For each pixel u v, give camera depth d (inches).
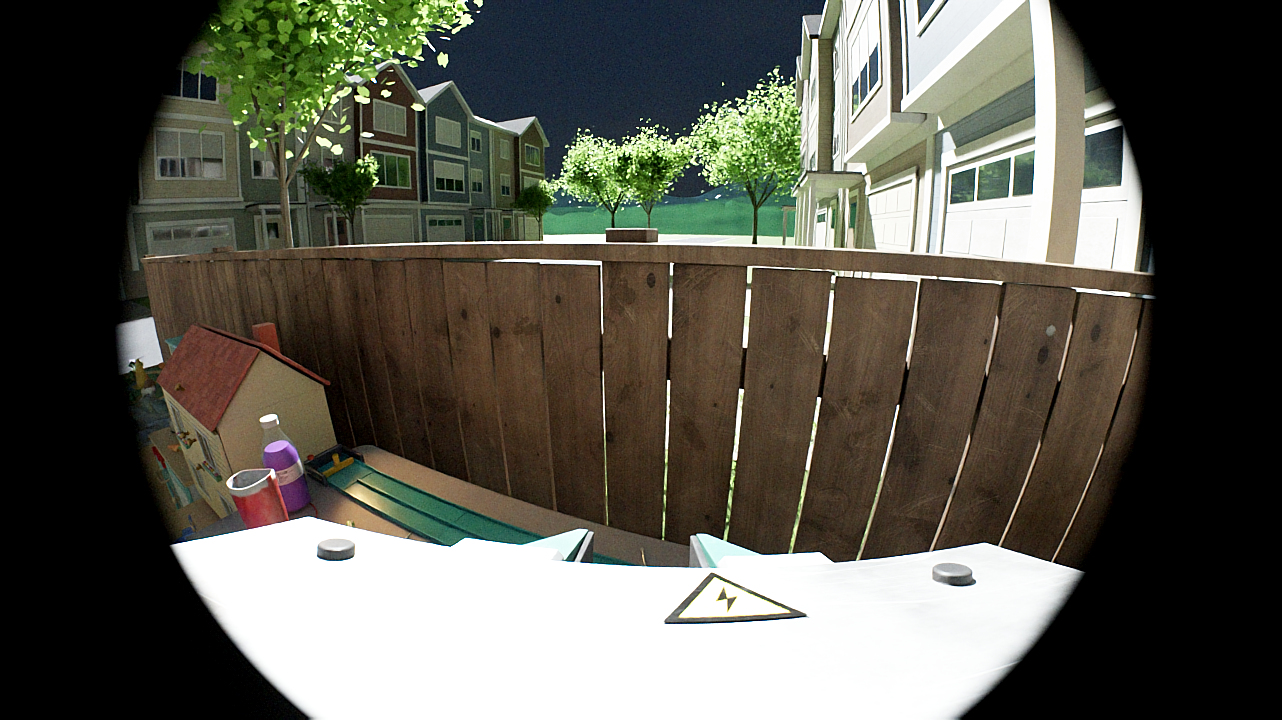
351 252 39.97
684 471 31.31
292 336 49.93
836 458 26.77
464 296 35.59
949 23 103.66
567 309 31.95
